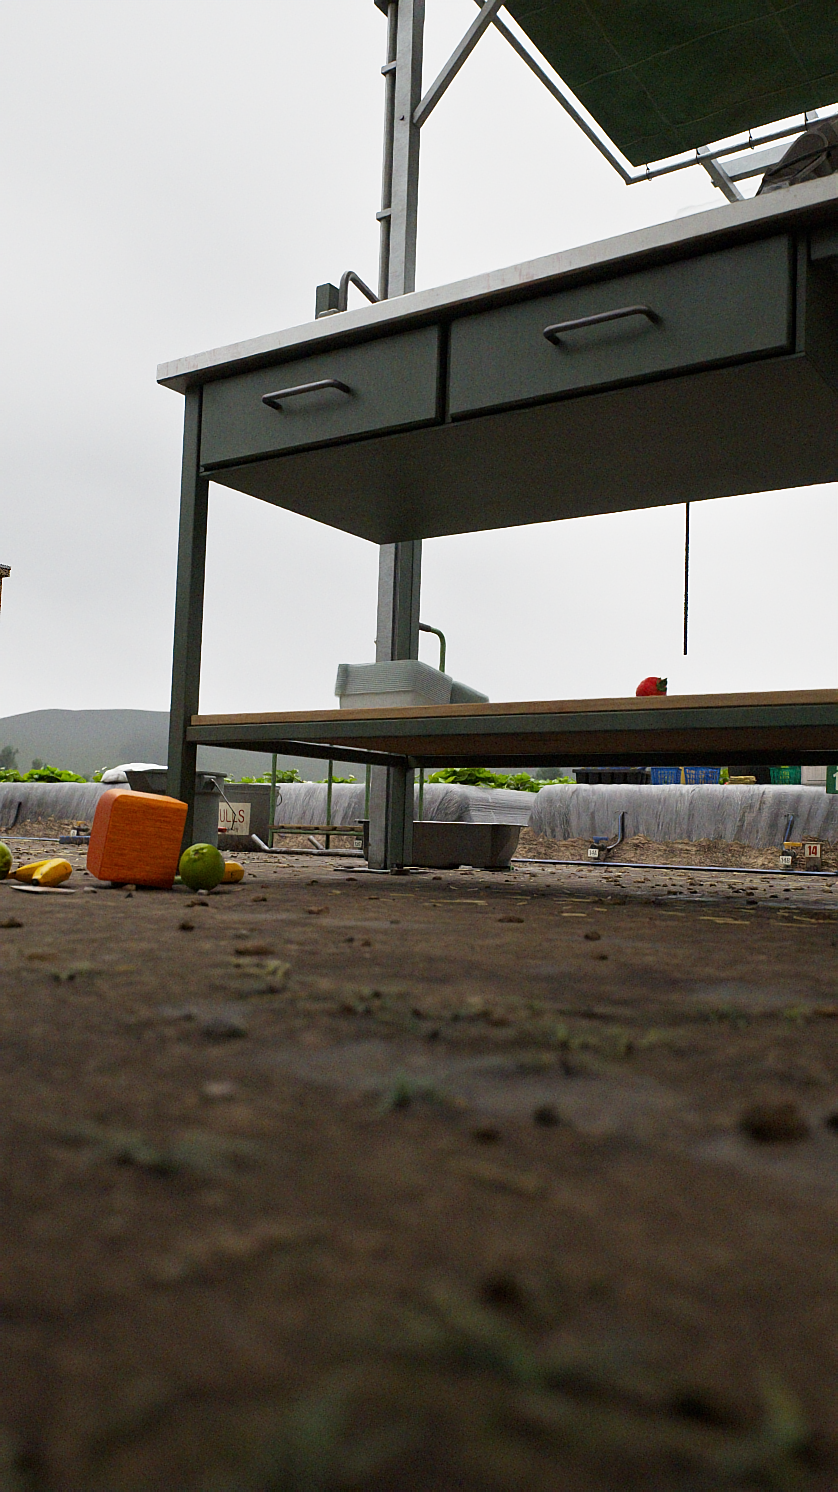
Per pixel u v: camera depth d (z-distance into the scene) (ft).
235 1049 1.484
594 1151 1.049
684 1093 1.313
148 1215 0.835
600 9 9.489
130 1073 1.317
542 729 5.160
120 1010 1.764
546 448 5.822
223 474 6.422
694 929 3.889
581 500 6.688
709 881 9.176
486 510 6.954
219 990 2.018
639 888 7.234
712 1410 0.568
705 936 3.607
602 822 14.116
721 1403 0.566
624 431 5.548
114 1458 0.513
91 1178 0.917
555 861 13.828
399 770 8.134
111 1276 0.723
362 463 6.151
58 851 12.173
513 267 5.261
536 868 11.368
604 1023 1.786
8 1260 0.743
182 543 6.482
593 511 6.903
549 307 5.251
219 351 6.254
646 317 4.982
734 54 9.993
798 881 9.814
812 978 2.513
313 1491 0.479
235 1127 1.083
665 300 4.939
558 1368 0.605
